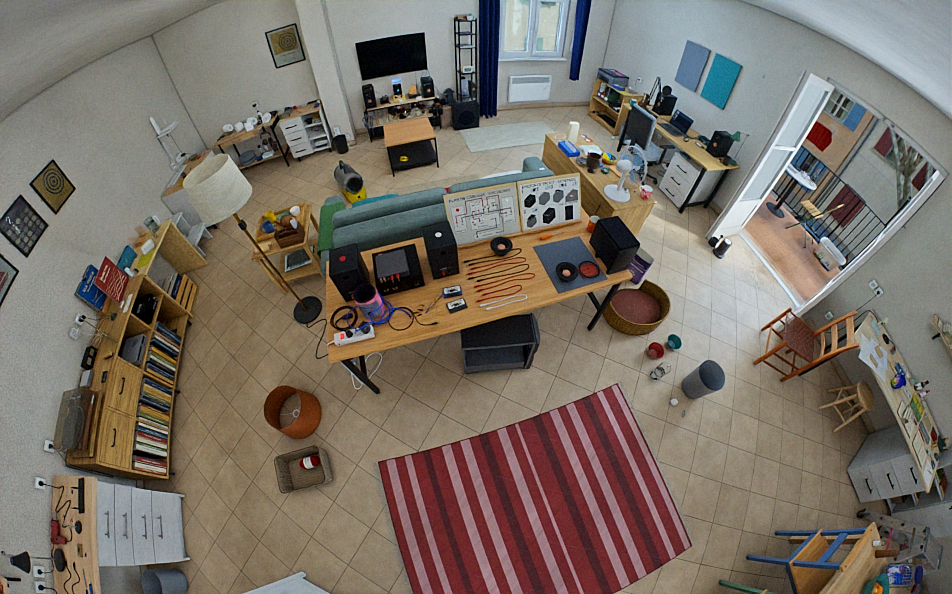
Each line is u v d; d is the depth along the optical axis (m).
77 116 1.092
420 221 1.948
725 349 2.258
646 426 1.921
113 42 1.005
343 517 1.535
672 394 2.052
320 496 1.598
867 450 1.390
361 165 3.747
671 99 3.227
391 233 1.914
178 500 1.316
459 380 2.139
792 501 1.417
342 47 3.191
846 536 0.743
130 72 1.645
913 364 1.178
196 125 3.046
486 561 1.425
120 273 1.557
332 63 3.069
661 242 2.998
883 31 0.417
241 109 3.232
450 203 1.729
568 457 1.816
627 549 1.428
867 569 0.526
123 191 1.797
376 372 2.151
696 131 3.226
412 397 2.053
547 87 4.524
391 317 1.582
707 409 1.960
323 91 3.312
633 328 2.272
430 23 3.318
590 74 4.592
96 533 0.562
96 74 1.188
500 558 1.437
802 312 2.032
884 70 0.936
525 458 1.818
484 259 1.824
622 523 1.534
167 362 1.807
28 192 0.723
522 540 1.504
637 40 3.543
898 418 1.018
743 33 2.070
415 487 1.689
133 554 0.724
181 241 2.367
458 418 1.977
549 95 4.774
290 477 1.635
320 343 2.266
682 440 1.838
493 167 3.688
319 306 2.447
